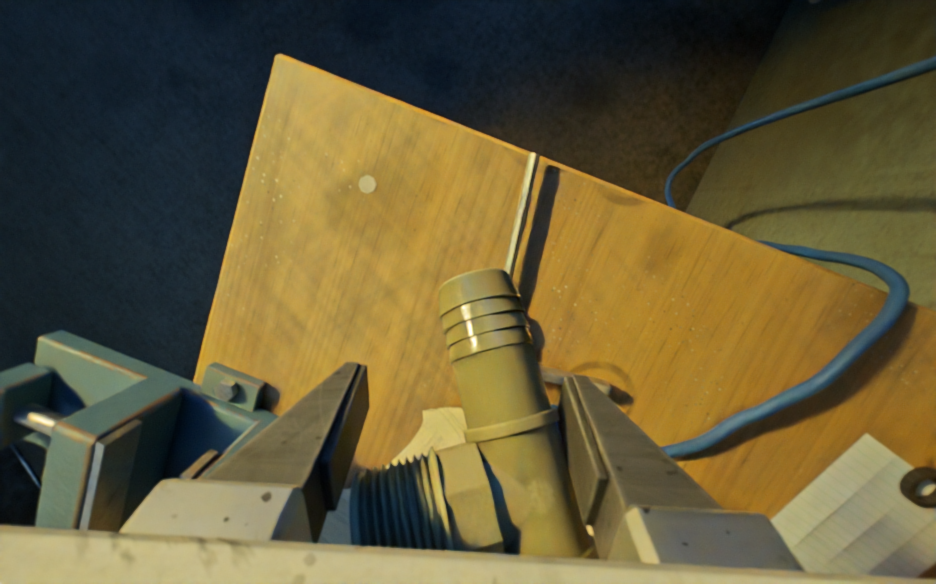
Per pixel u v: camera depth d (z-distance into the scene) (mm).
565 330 307
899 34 641
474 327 91
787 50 930
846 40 753
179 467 334
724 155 1025
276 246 313
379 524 75
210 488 59
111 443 247
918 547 319
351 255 309
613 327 304
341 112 289
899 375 294
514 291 97
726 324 297
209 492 58
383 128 289
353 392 85
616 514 65
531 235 295
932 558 320
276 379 335
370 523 75
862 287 284
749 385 304
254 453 68
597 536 73
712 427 313
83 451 244
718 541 55
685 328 300
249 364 335
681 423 315
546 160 286
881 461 307
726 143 1038
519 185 289
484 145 285
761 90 973
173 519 54
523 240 296
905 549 320
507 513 78
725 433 298
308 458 67
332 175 298
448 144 287
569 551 77
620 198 285
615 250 292
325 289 316
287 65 285
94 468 246
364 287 313
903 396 297
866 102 653
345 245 308
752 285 290
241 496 58
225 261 318
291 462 66
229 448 277
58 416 311
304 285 317
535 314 307
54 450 245
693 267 290
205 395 328
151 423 288
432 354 320
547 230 294
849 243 586
